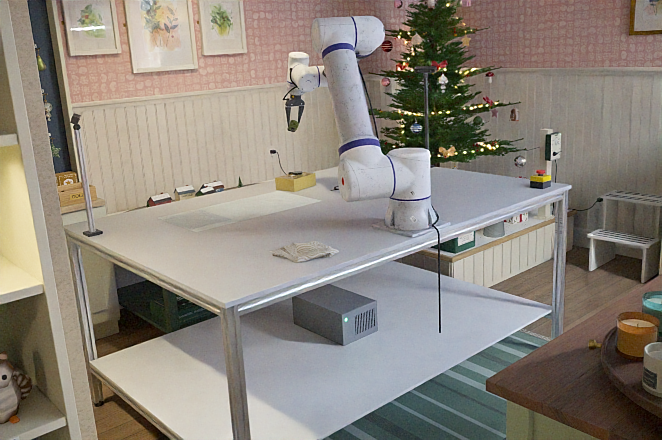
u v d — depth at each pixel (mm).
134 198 4121
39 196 1329
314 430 2339
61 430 1495
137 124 4059
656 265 4236
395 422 2769
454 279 3713
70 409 1442
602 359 1478
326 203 2978
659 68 4203
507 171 5246
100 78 3868
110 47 3865
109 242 2546
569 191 4873
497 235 4203
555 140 4376
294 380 2694
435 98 4337
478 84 5285
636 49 4306
